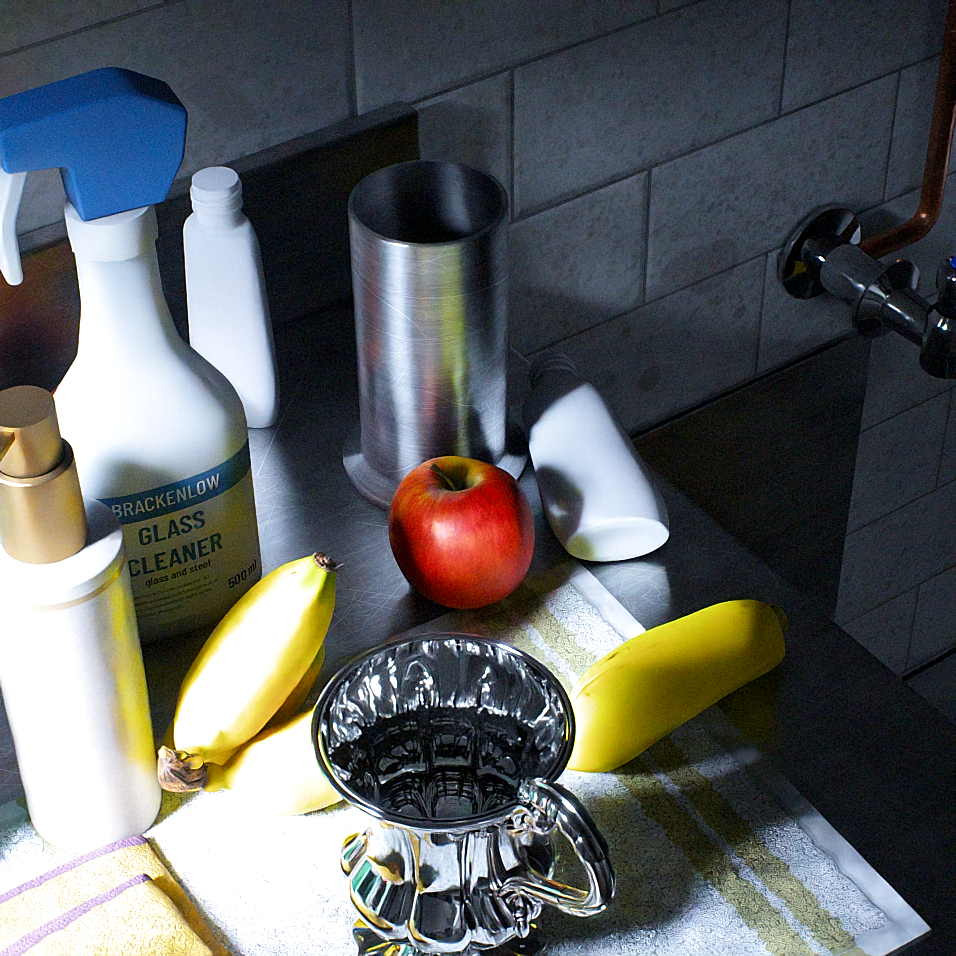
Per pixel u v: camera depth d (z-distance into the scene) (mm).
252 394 1053
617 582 981
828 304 1445
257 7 1044
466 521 926
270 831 865
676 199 1298
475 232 995
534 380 1069
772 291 1402
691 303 1360
